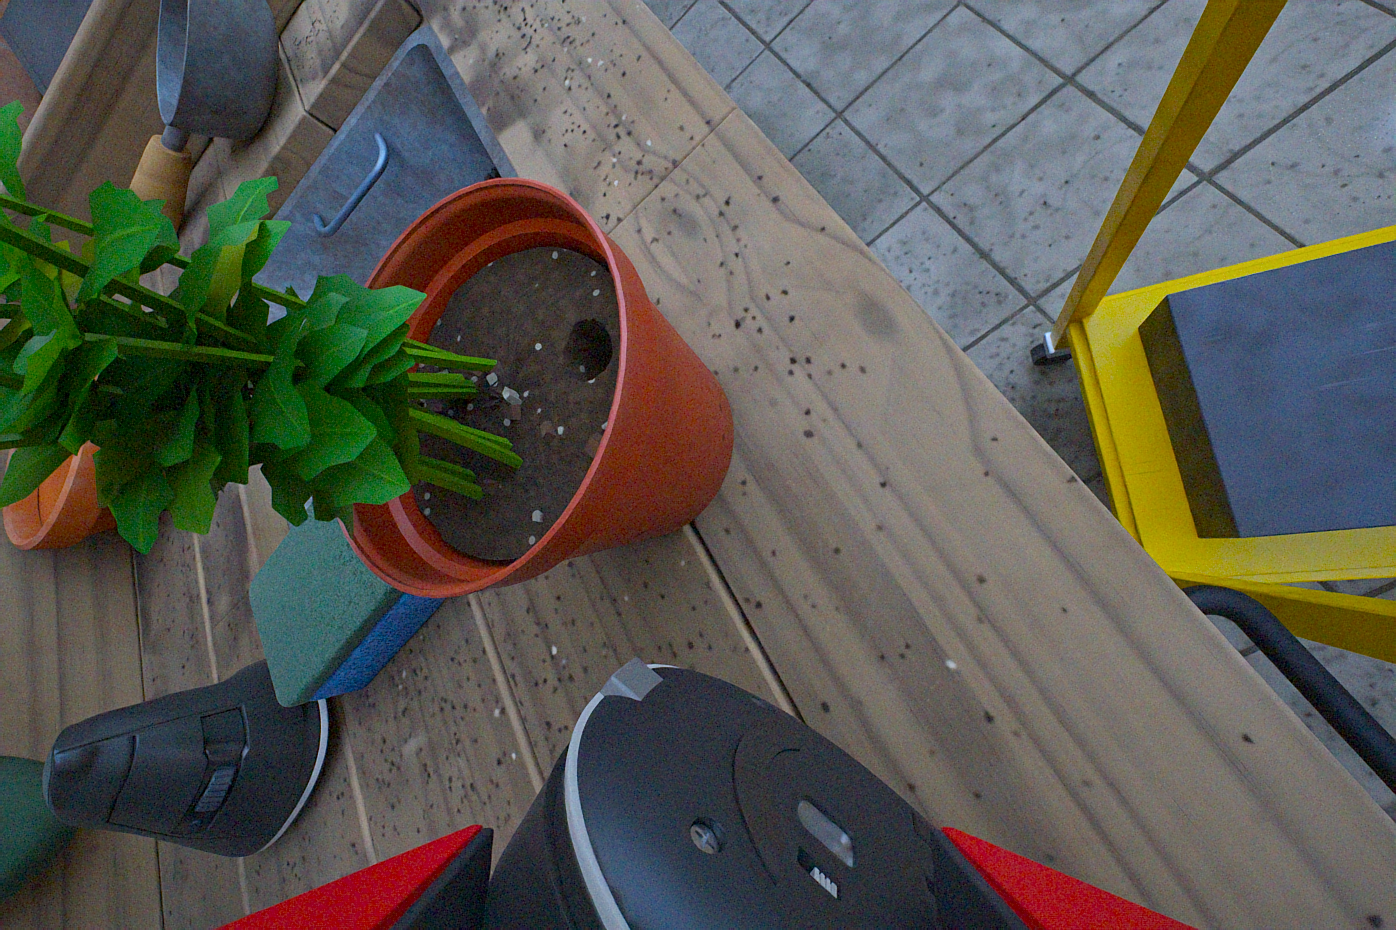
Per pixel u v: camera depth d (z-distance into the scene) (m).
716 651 0.164
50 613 0.311
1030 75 0.981
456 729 0.206
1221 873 0.108
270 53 0.331
